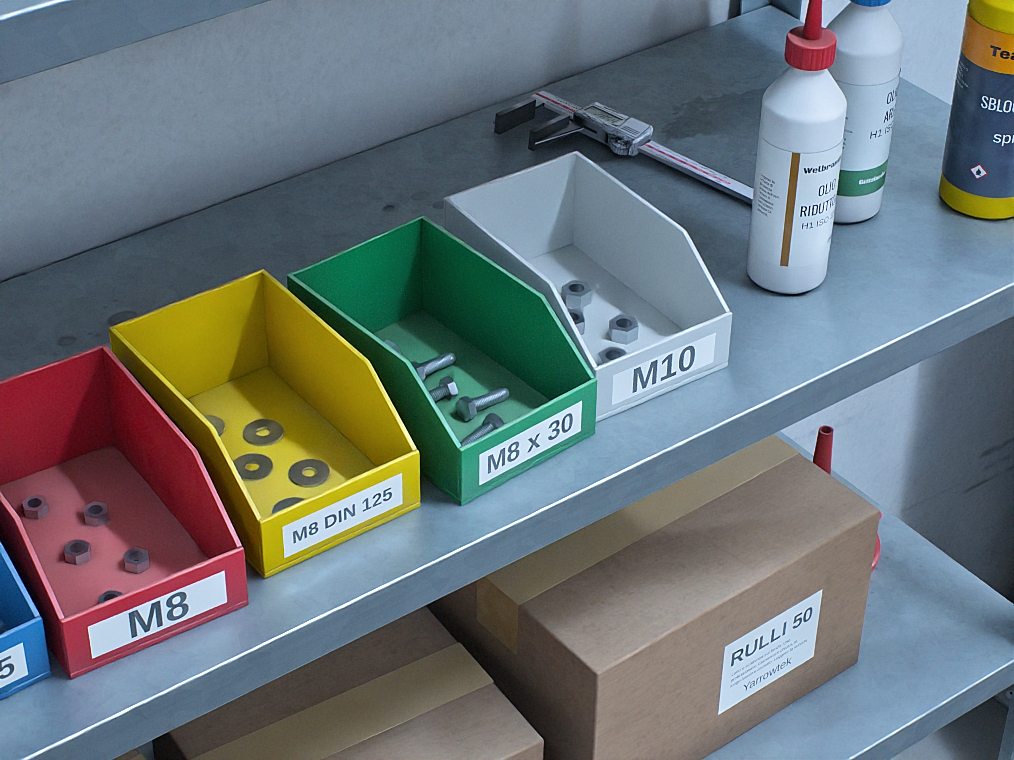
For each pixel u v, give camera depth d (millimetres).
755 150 1550
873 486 2236
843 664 1683
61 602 1157
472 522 1220
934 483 2309
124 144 1429
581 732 1511
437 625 1583
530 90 1636
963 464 2327
